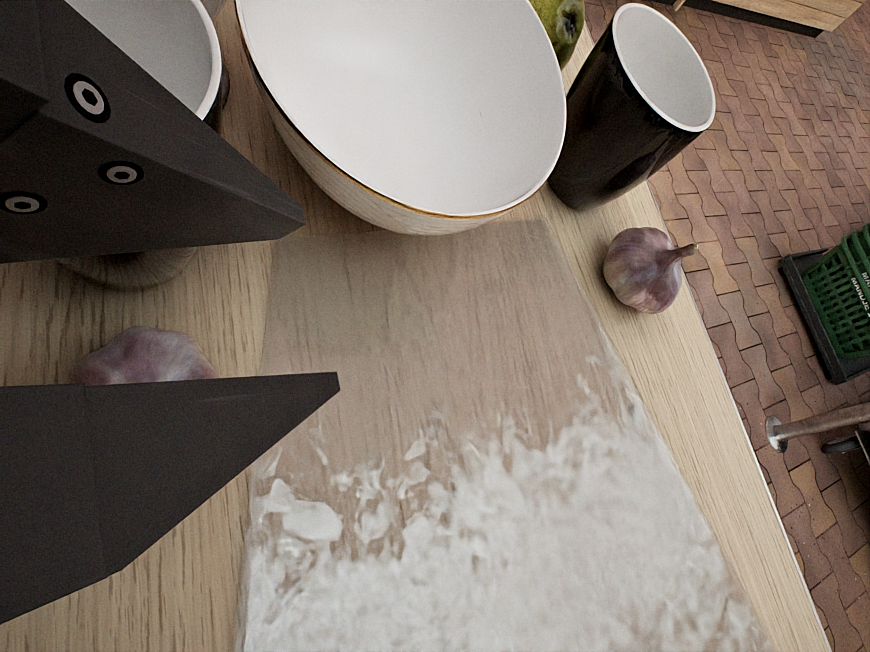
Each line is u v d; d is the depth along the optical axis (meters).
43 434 0.065
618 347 0.334
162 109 0.107
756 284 2.041
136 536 0.076
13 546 0.059
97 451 0.074
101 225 0.115
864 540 1.776
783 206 2.364
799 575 0.334
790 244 2.270
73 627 0.174
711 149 2.259
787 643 0.309
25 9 0.080
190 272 0.232
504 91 0.304
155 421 0.084
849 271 1.921
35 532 0.061
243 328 0.234
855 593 1.663
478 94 0.314
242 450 0.101
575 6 0.324
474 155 0.307
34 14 0.082
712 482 0.328
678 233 1.931
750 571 0.316
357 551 0.221
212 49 0.163
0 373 0.190
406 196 0.289
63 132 0.086
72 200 0.103
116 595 0.182
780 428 1.734
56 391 0.068
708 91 0.304
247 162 0.131
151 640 0.182
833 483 1.812
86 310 0.209
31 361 0.195
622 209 0.386
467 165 0.305
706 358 0.368
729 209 2.149
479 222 0.224
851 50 3.591
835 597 1.616
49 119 0.083
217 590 0.196
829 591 1.614
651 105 0.267
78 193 0.102
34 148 0.087
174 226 0.126
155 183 0.108
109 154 0.095
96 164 0.096
